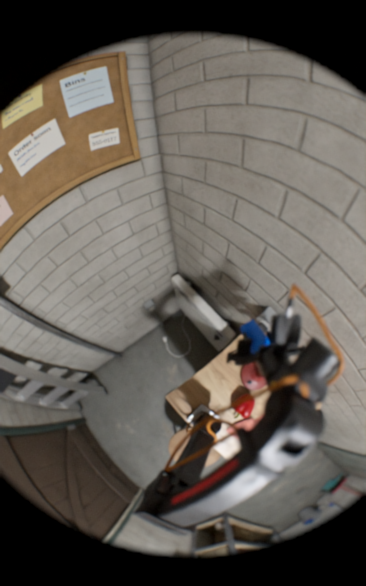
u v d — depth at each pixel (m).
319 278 0.248
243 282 0.498
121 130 0.228
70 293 0.538
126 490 0.405
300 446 0.073
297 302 0.339
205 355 1.250
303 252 0.252
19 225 0.210
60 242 0.375
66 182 0.252
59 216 0.315
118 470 0.607
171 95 0.147
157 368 1.200
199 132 0.223
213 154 0.254
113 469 0.582
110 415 0.954
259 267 0.394
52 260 0.389
